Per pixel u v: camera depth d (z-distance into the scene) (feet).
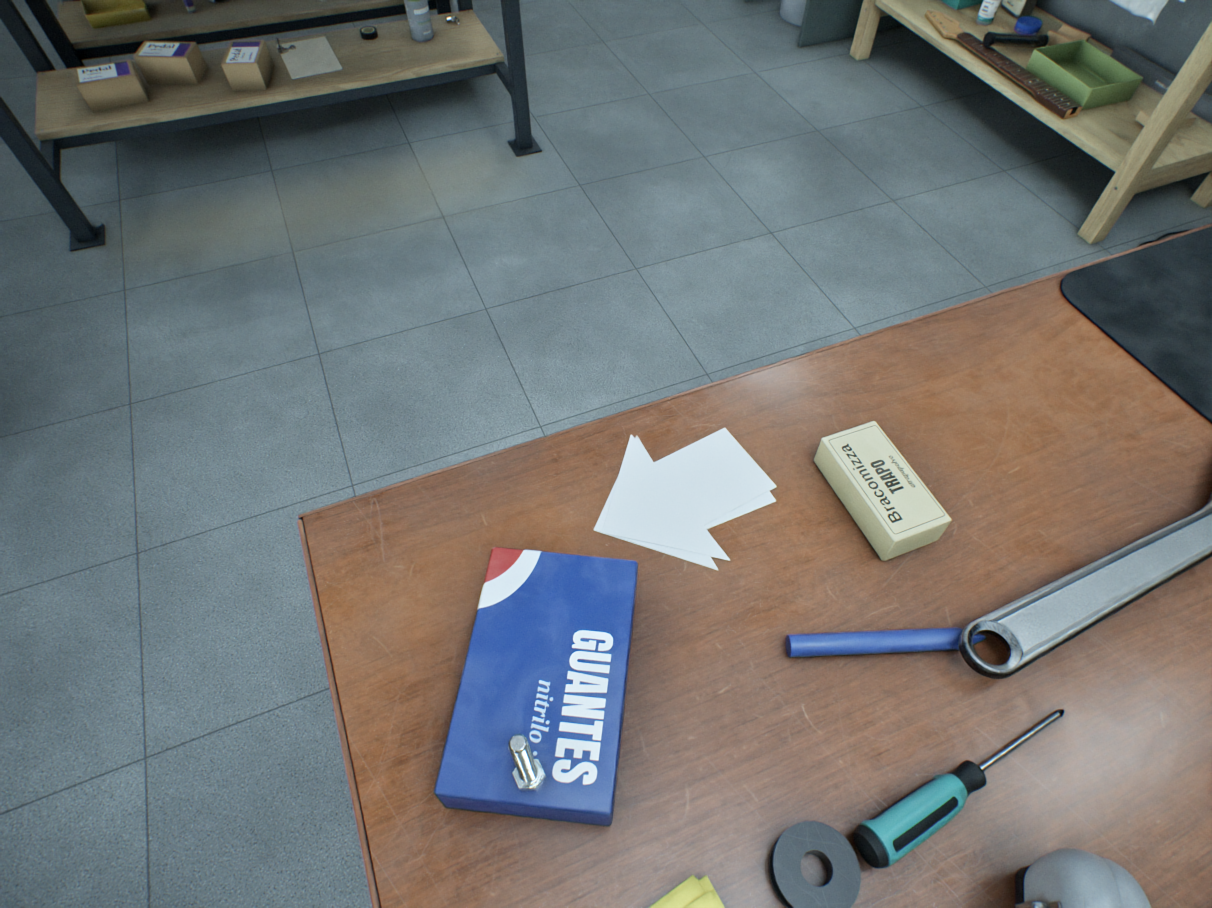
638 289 6.071
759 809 1.434
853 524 1.828
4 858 3.562
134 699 4.007
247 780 3.770
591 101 7.862
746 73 8.286
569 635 1.522
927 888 1.359
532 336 5.724
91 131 6.286
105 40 7.168
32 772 3.786
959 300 6.060
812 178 7.073
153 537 4.607
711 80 8.177
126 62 6.446
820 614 1.682
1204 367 2.158
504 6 6.220
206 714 3.964
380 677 1.578
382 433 5.131
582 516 1.829
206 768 3.802
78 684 4.053
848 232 6.578
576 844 1.392
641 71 8.272
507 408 5.285
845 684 1.586
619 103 7.847
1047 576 1.750
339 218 6.577
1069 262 6.377
